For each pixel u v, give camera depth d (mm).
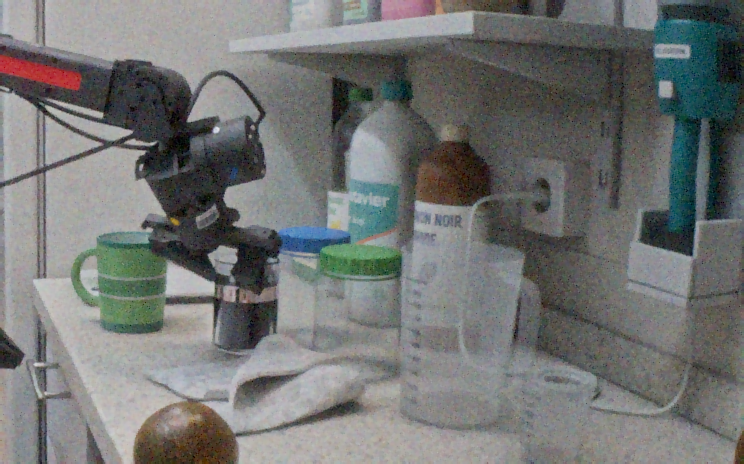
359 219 1126
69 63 915
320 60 1336
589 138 920
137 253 1091
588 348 899
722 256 660
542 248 1016
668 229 710
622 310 864
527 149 1044
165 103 875
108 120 904
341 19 1266
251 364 884
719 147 695
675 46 664
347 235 1033
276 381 855
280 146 1480
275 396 823
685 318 760
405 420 797
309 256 1024
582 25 756
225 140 857
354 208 1138
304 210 1499
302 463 714
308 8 1291
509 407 812
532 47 841
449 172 973
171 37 1433
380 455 721
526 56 842
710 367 716
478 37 792
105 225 1459
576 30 756
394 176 1083
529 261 1044
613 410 770
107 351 1039
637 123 835
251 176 862
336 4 1263
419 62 1307
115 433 790
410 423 789
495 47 836
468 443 733
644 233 736
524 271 1054
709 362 718
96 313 1213
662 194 798
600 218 904
